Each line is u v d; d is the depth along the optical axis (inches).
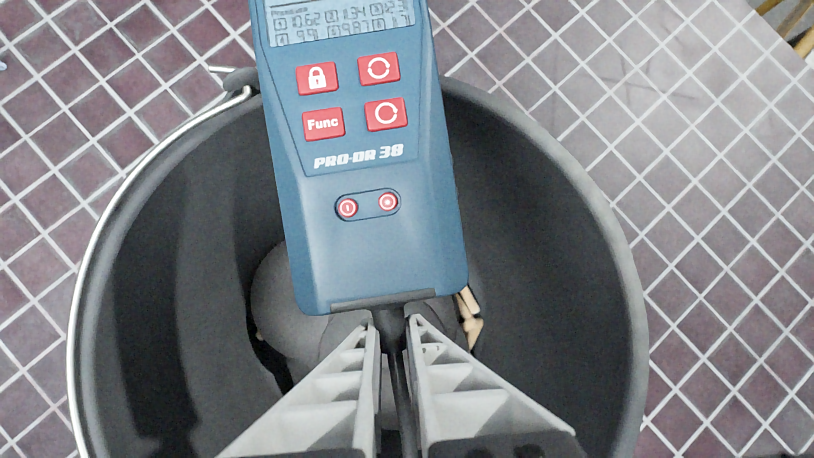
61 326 18.74
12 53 20.16
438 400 3.76
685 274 21.15
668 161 21.89
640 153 21.83
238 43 21.04
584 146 21.66
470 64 21.79
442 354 4.95
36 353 18.52
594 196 10.24
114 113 20.14
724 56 22.94
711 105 22.49
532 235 13.65
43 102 19.96
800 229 21.93
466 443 3.12
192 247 12.64
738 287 21.27
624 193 21.48
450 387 4.38
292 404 3.95
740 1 23.46
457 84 10.36
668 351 20.58
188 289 13.15
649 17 22.91
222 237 14.24
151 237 10.47
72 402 8.63
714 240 21.50
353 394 4.35
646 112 22.16
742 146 22.31
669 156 21.93
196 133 9.74
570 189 10.57
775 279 21.47
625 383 9.89
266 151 12.30
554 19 22.48
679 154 21.99
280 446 3.75
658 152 21.91
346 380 4.33
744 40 23.16
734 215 21.76
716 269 21.31
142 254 10.36
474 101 10.38
